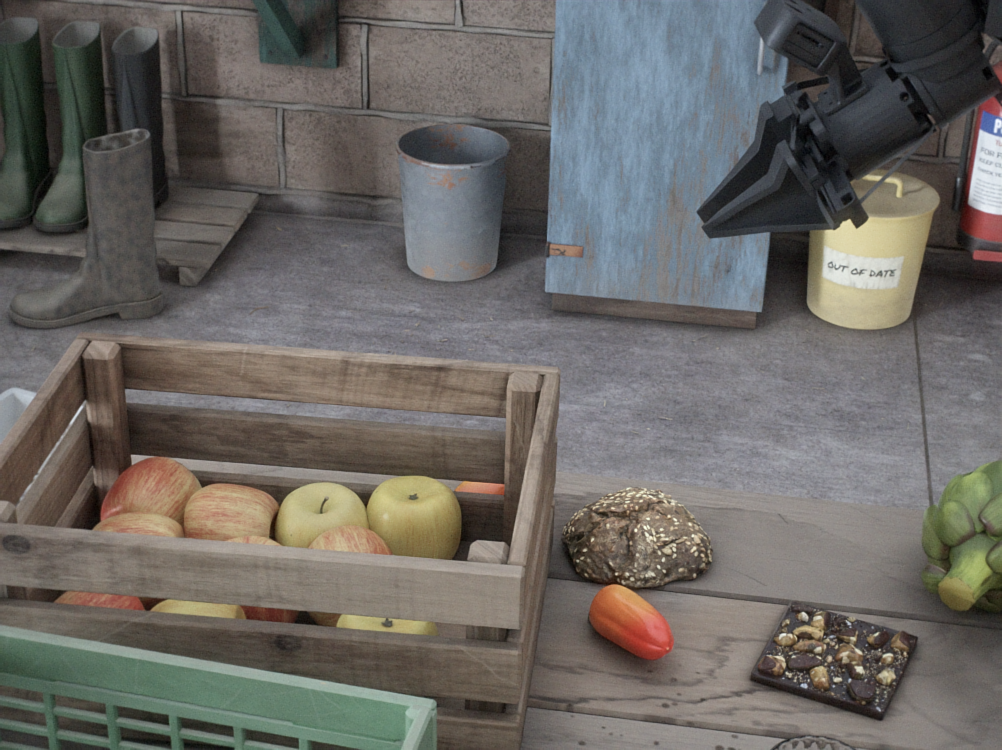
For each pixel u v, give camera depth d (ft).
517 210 12.590
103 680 3.600
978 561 4.279
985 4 3.454
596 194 11.003
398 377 4.440
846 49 3.546
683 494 4.931
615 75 10.616
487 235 11.887
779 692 4.173
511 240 12.596
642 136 10.773
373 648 3.749
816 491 9.740
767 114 3.706
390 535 4.384
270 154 12.694
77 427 4.480
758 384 10.807
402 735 3.485
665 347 11.206
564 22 10.509
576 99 10.727
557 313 11.589
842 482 9.830
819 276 11.501
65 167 12.185
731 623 4.408
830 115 3.579
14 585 3.770
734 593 4.521
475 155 12.194
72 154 12.196
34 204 12.266
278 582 3.692
